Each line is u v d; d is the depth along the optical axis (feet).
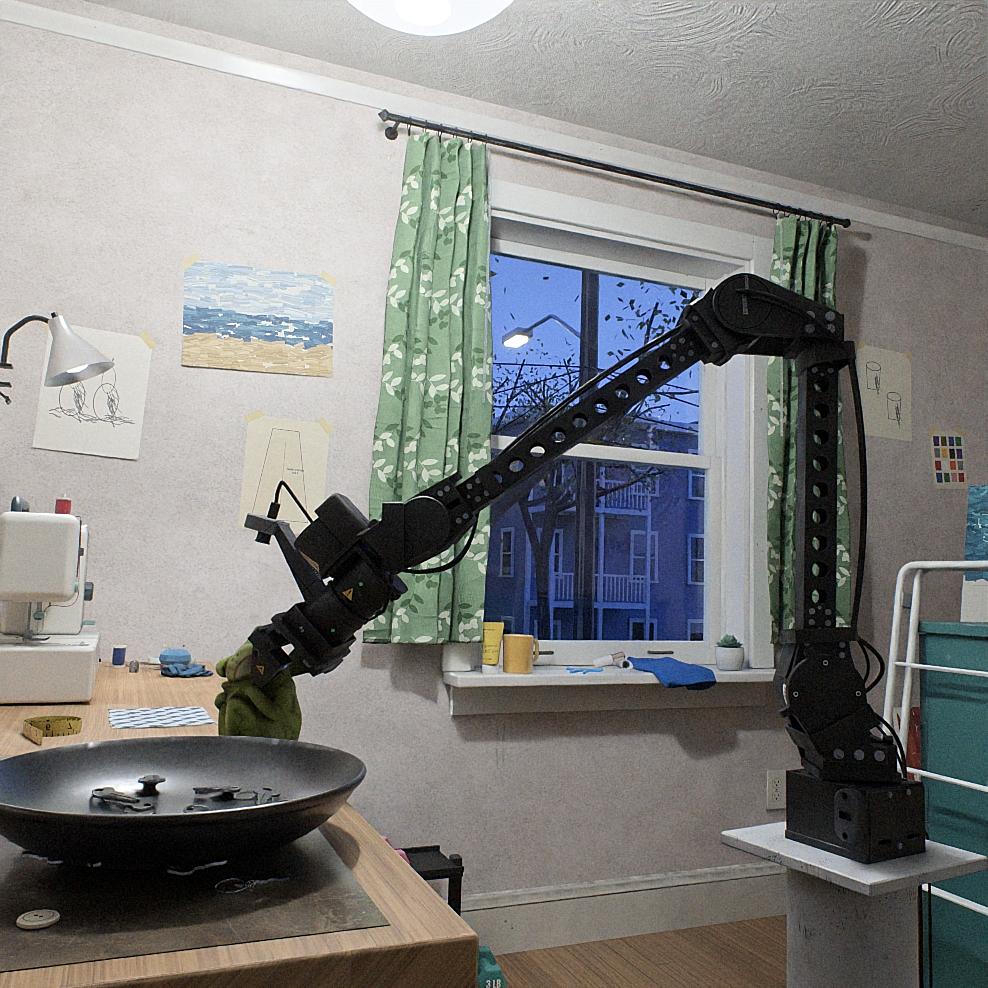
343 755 2.449
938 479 9.951
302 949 1.585
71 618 5.261
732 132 8.571
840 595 8.935
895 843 2.749
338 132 7.596
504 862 7.666
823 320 2.937
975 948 5.431
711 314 2.986
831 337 2.915
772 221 9.341
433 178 7.417
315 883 1.923
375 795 7.285
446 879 7.459
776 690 3.015
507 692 7.733
